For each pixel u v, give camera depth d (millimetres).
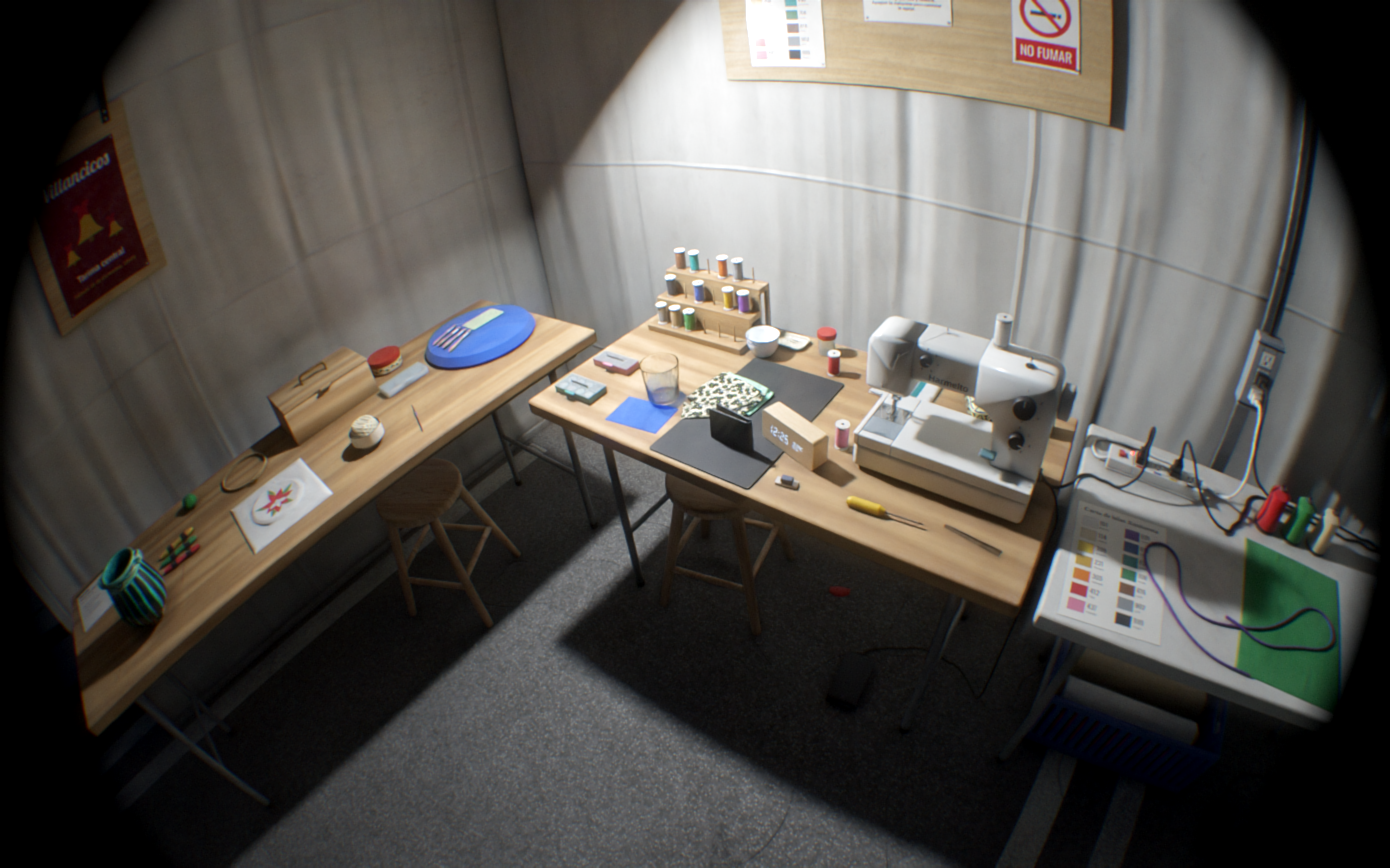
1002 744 1366
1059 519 1577
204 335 1398
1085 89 941
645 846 1286
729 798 1378
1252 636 710
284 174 1452
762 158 1569
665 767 1465
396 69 1601
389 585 2045
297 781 1395
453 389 1619
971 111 1154
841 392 1420
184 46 990
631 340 1715
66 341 1000
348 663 1768
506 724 1592
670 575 1822
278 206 1476
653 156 1786
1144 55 813
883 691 1570
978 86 1094
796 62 1322
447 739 1551
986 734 1401
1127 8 774
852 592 1860
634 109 1719
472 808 1376
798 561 1987
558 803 1392
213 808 1258
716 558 2036
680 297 1718
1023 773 1283
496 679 1718
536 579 2031
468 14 1710
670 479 1686
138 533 1325
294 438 1483
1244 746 1090
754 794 1379
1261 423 847
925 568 996
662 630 1827
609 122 1805
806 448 1199
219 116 1193
